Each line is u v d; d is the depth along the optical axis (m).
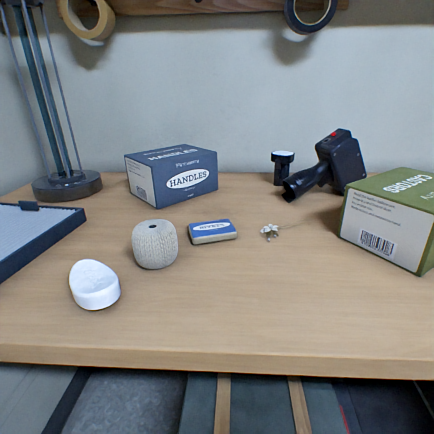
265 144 0.820
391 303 0.348
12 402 0.771
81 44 0.737
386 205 0.407
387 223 0.412
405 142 0.794
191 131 0.817
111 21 0.661
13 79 0.767
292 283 0.385
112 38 0.727
